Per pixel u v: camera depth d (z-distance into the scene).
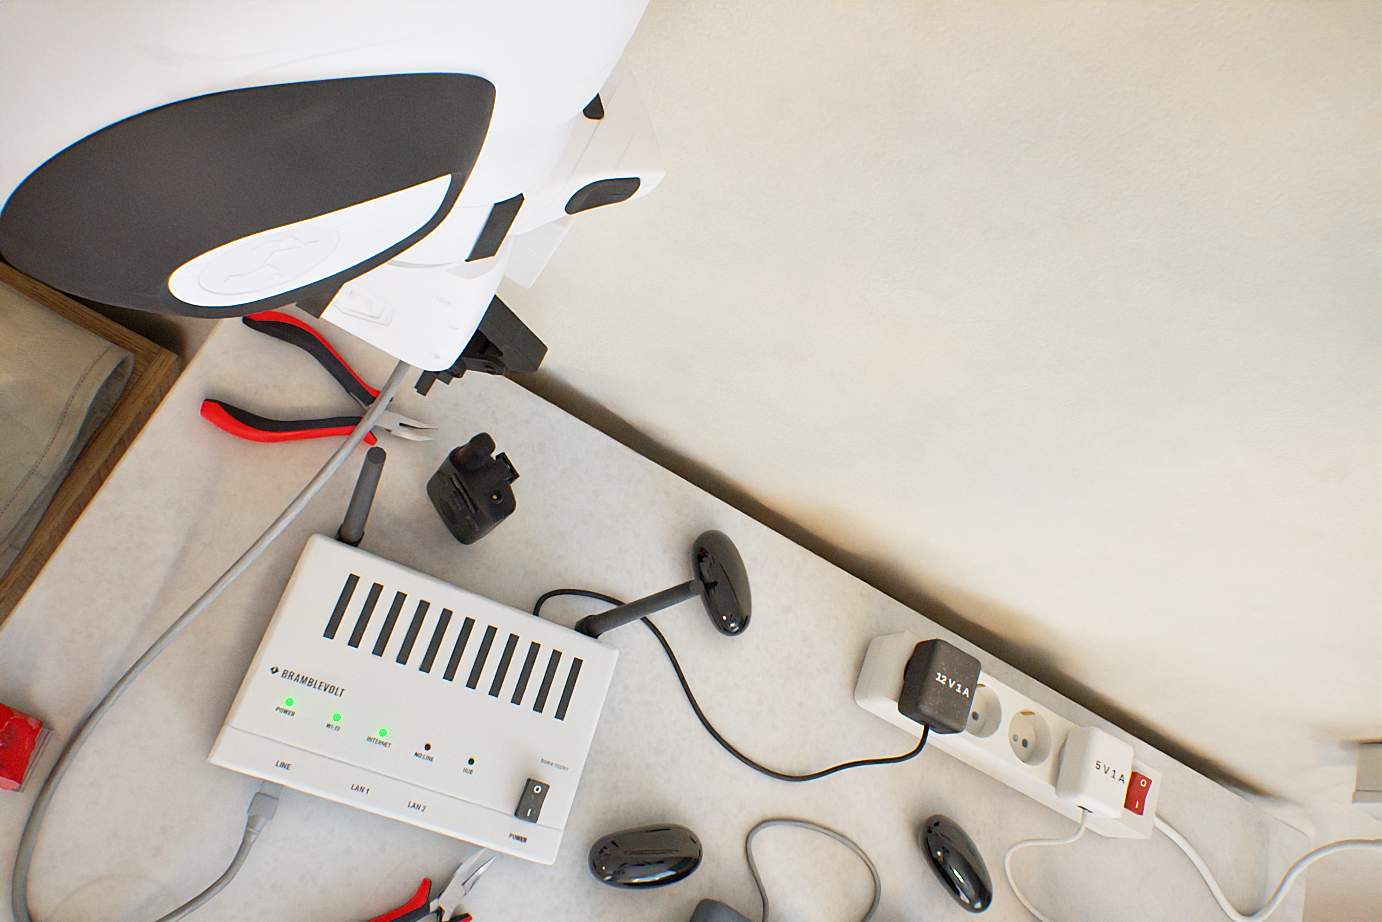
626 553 0.712
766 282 0.558
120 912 0.539
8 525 0.806
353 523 0.576
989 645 0.877
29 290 0.871
